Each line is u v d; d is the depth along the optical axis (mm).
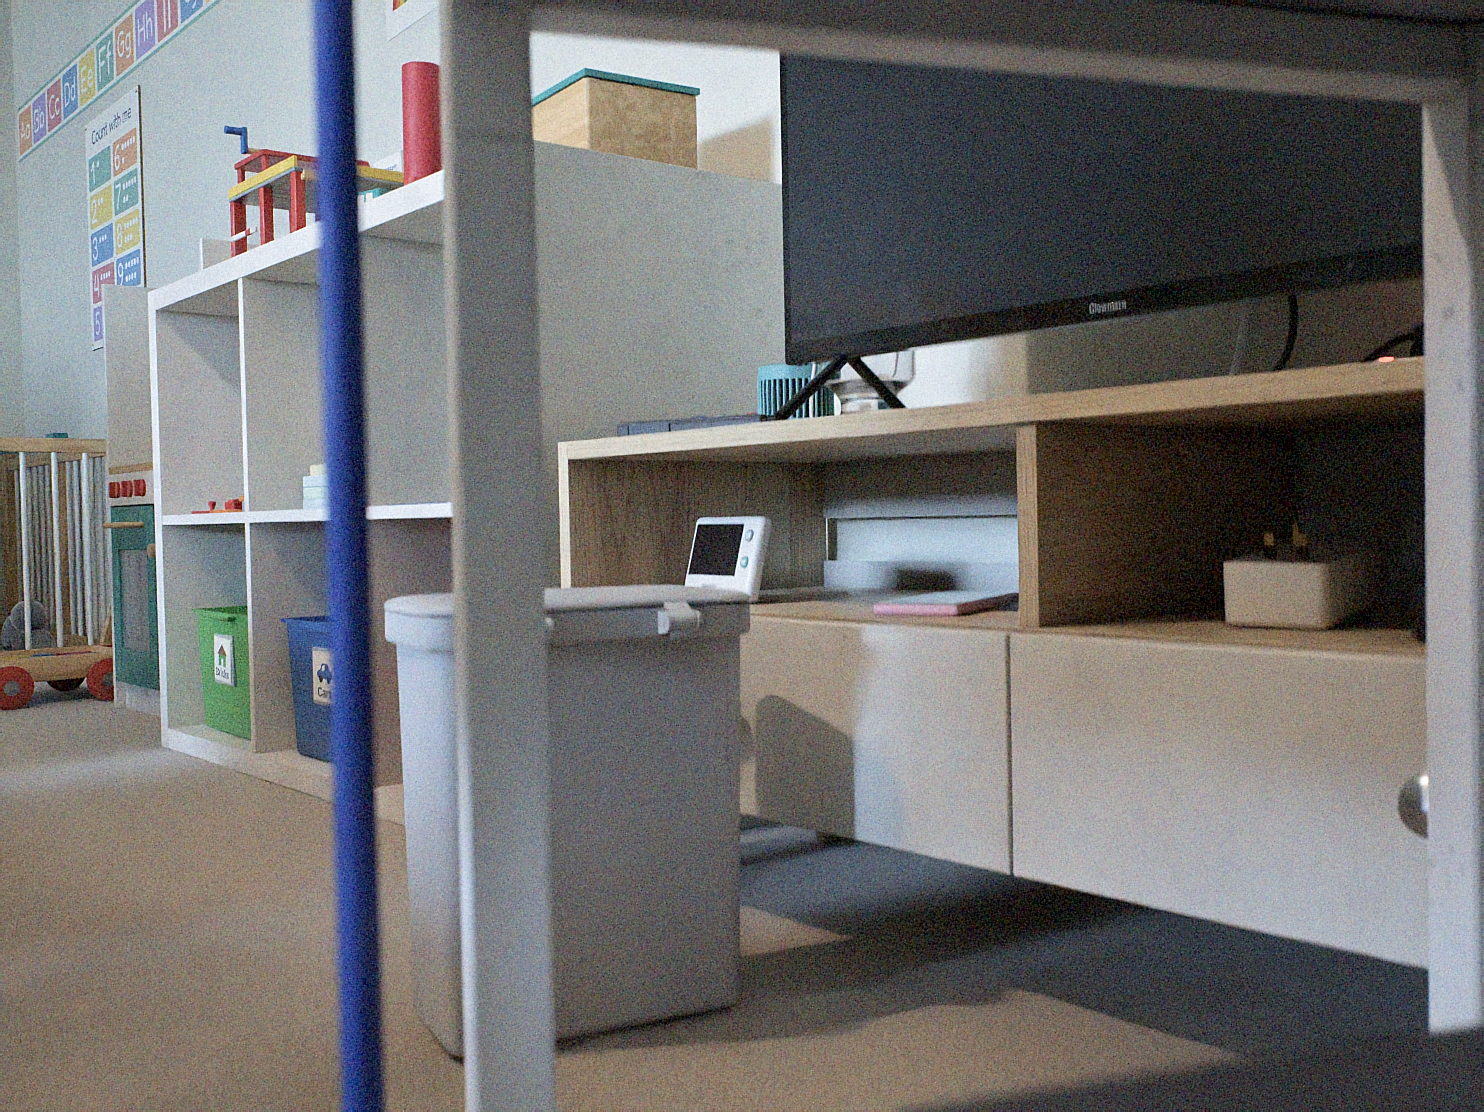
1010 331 1136
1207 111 995
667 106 1656
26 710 2945
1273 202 959
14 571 4435
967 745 1022
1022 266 1123
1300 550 957
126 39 3640
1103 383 1398
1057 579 1013
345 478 239
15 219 4510
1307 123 939
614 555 1484
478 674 409
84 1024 1061
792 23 434
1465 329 510
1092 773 940
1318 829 820
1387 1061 298
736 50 1806
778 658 1177
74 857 1606
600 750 1001
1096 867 940
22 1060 991
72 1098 923
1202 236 1001
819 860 1522
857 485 1630
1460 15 499
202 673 2379
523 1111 415
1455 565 518
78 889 1462
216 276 2150
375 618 1805
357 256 241
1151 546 1087
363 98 2618
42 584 4430
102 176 3811
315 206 2287
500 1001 413
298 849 1623
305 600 2143
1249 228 973
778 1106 888
